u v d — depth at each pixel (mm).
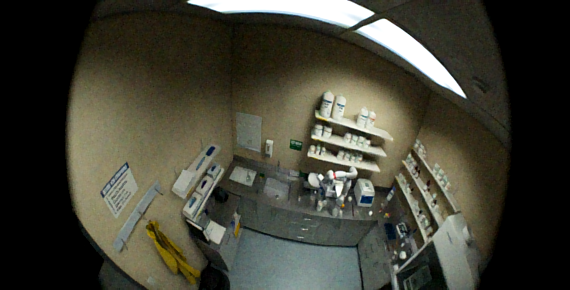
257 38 1661
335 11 674
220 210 1669
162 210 815
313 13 837
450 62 333
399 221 1807
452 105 981
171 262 690
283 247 2266
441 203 1024
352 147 1834
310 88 1858
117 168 365
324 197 2126
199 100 1288
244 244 2159
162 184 836
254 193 2038
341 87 1789
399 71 1521
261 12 986
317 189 2179
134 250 397
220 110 1795
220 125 1863
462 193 666
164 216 833
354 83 1735
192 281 957
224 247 1436
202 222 1445
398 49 797
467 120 687
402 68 1444
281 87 1904
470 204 484
